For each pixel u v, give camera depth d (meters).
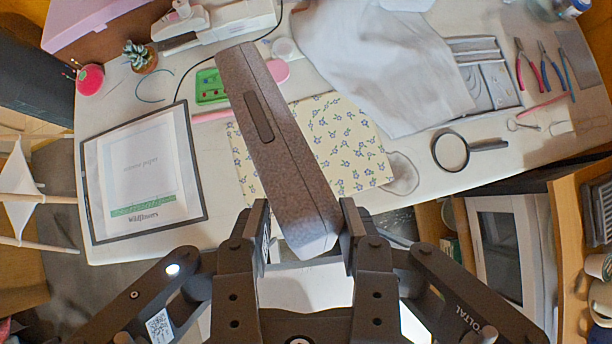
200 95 0.403
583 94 0.395
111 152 0.392
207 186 0.391
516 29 0.411
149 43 0.421
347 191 0.385
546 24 0.413
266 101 0.131
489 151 0.388
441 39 0.395
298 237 0.109
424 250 0.088
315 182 0.114
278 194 0.112
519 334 0.051
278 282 0.341
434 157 0.383
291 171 0.116
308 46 0.368
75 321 1.077
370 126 0.393
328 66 0.382
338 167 0.388
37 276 1.033
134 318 0.060
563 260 0.308
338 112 0.397
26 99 0.383
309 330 0.062
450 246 0.884
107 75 0.417
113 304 0.063
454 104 0.381
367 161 0.389
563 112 0.392
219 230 0.384
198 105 0.399
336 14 0.339
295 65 0.408
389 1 0.390
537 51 0.406
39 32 0.447
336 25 0.347
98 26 0.322
